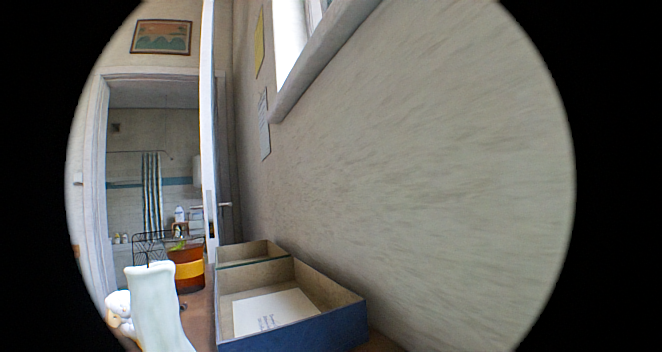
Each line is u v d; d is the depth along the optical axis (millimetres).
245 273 401
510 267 127
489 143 137
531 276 115
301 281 409
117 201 3355
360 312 226
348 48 275
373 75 237
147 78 1445
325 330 208
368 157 254
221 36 1658
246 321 282
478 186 146
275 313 301
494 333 133
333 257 347
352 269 299
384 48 218
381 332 248
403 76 199
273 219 697
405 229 210
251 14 903
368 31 237
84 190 1172
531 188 116
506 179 129
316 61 329
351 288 304
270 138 669
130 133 3528
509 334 123
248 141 1074
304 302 329
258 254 662
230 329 267
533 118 111
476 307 147
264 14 681
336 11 239
